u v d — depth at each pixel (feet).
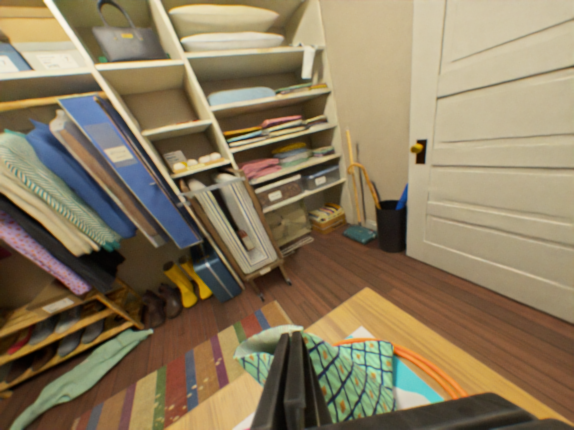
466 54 2.284
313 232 6.833
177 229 3.414
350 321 0.842
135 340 4.188
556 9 1.716
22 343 3.705
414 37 2.566
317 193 7.099
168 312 4.597
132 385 3.344
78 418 3.077
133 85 3.492
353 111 4.475
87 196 2.826
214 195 5.318
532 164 2.295
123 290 4.717
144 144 2.983
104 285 3.288
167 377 3.337
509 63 2.057
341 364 0.439
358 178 5.453
